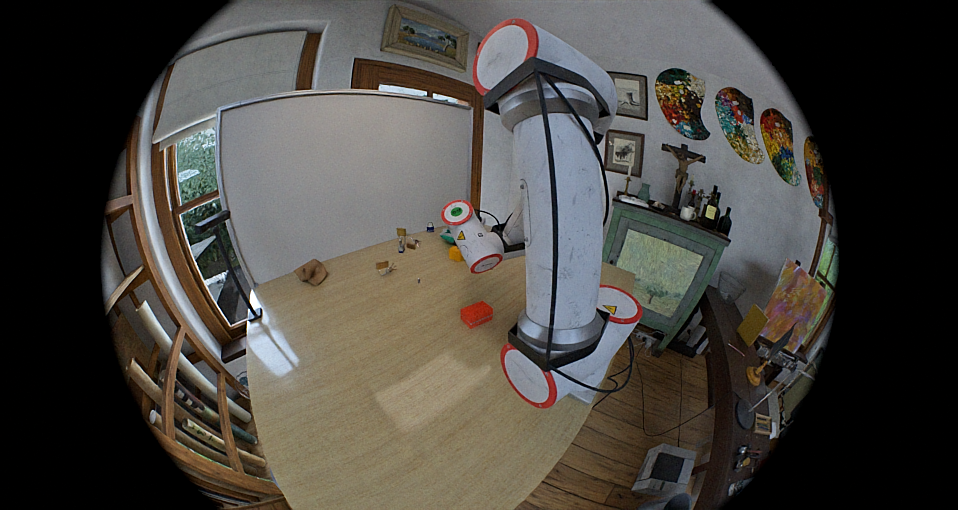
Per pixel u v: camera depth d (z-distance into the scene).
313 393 0.309
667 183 1.100
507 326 0.561
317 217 0.785
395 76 0.844
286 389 0.292
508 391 0.375
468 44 0.947
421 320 0.574
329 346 0.444
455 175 1.286
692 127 0.725
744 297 0.721
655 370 1.097
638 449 0.570
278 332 0.443
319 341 0.452
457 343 0.502
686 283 0.970
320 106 0.565
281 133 0.504
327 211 0.812
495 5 0.571
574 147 0.158
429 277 0.788
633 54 0.683
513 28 0.109
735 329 0.521
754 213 0.540
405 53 0.757
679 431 0.536
